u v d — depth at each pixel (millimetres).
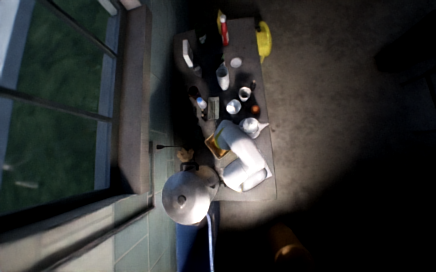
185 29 1556
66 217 369
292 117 1529
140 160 619
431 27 936
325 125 1446
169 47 1085
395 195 1232
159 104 873
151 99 789
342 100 1440
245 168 411
